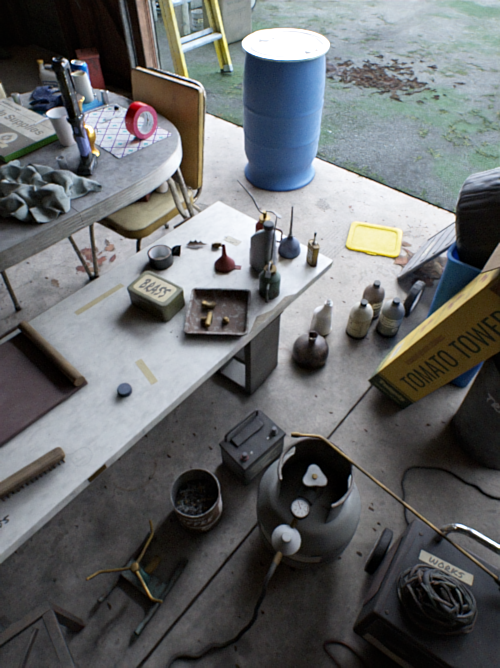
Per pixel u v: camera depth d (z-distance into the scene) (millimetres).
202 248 1800
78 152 1680
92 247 2200
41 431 1285
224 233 1861
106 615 1382
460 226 1503
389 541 1374
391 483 1639
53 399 1334
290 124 2527
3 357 1436
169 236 1851
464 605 1001
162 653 1319
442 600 998
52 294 2278
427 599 1036
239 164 3067
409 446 1731
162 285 1552
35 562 1479
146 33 3364
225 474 1666
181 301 1564
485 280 1312
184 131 1930
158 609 1391
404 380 1717
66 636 1348
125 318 1561
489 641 1037
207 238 1840
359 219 2659
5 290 2299
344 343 2059
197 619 1373
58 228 1412
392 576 1125
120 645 1332
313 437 1238
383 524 1547
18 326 1482
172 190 1781
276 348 1865
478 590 1104
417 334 1634
